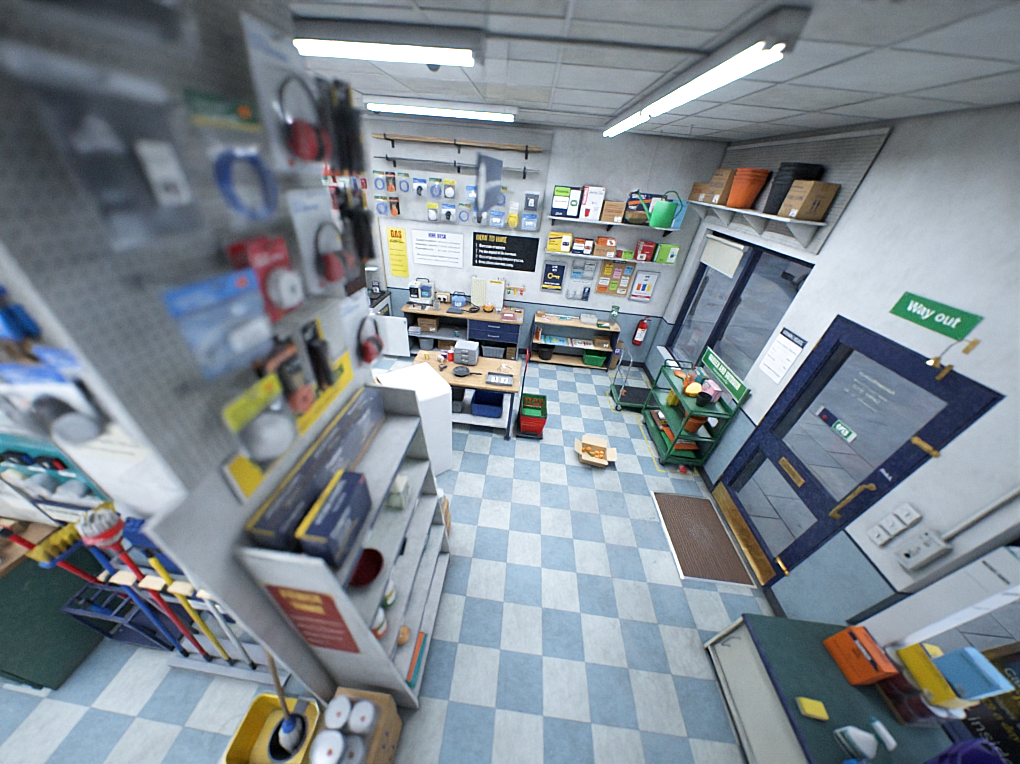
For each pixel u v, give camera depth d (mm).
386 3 1201
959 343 1626
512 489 3311
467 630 2271
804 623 1929
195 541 817
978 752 1283
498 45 1520
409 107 3044
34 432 770
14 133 448
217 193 765
